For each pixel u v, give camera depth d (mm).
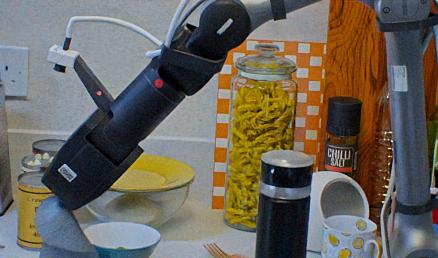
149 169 2123
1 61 2157
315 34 2169
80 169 1630
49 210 1668
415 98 1615
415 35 1583
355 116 2061
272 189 1674
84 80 1652
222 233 2080
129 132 1620
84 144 1622
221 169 2190
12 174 2206
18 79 2166
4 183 2119
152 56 1599
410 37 1583
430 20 1576
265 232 1693
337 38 2125
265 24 2163
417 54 1599
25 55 2156
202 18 1576
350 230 1942
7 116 2192
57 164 1631
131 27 1677
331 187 2064
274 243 1689
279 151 1709
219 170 2190
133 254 1827
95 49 2166
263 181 1684
